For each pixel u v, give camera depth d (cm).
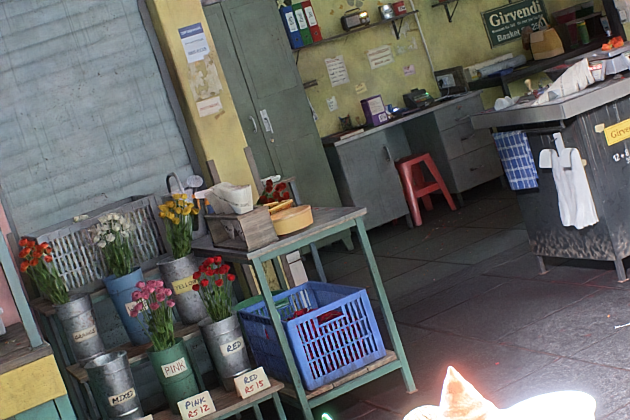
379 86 815.6
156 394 520.5
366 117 762.1
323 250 791.7
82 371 414.7
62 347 503.0
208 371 531.2
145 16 514.7
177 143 524.1
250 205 404.6
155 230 450.9
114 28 511.2
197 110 510.8
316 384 414.2
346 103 805.1
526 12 865.6
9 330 425.5
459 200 779.2
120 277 421.7
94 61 507.9
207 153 513.0
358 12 795.9
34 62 496.9
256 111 727.1
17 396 363.8
